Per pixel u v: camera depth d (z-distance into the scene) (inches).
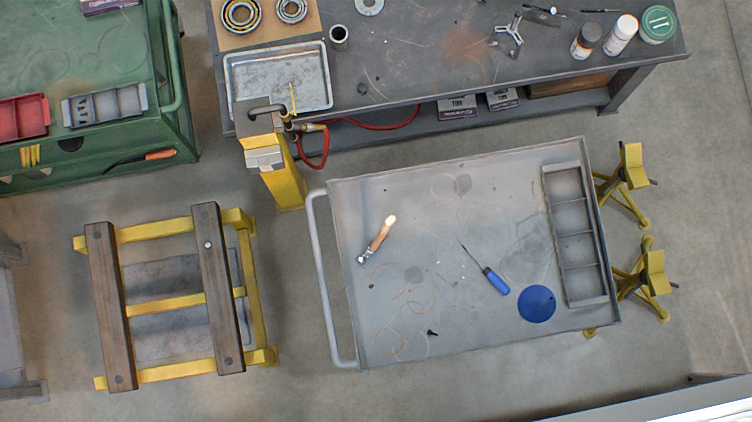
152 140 144.83
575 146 132.66
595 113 165.96
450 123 156.82
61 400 159.28
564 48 131.68
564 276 130.16
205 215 145.23
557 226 131.06
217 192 164.05
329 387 159.72
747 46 167.70
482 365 160.23
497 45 131.71
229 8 131.37
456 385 159.79
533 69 131.27
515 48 128.22
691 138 165.41
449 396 159.54
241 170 164.56
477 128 165.57
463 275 130.29
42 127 131.25
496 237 130.98
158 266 162.18
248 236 156.80
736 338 160.77
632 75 143.49
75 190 164.08
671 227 163.33
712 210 163.73
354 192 131.78
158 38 146.97
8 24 133.39
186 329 160.78
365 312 129.62
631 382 159.82
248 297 155.47
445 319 129.50
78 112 131.53
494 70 131.24
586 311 129.65
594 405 159.32
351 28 132.01
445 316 129.56
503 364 160.25
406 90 130.85
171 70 131.10
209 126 165.58
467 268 130.42
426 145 165.16
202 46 167.49
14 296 154.66
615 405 124.78
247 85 130.77
